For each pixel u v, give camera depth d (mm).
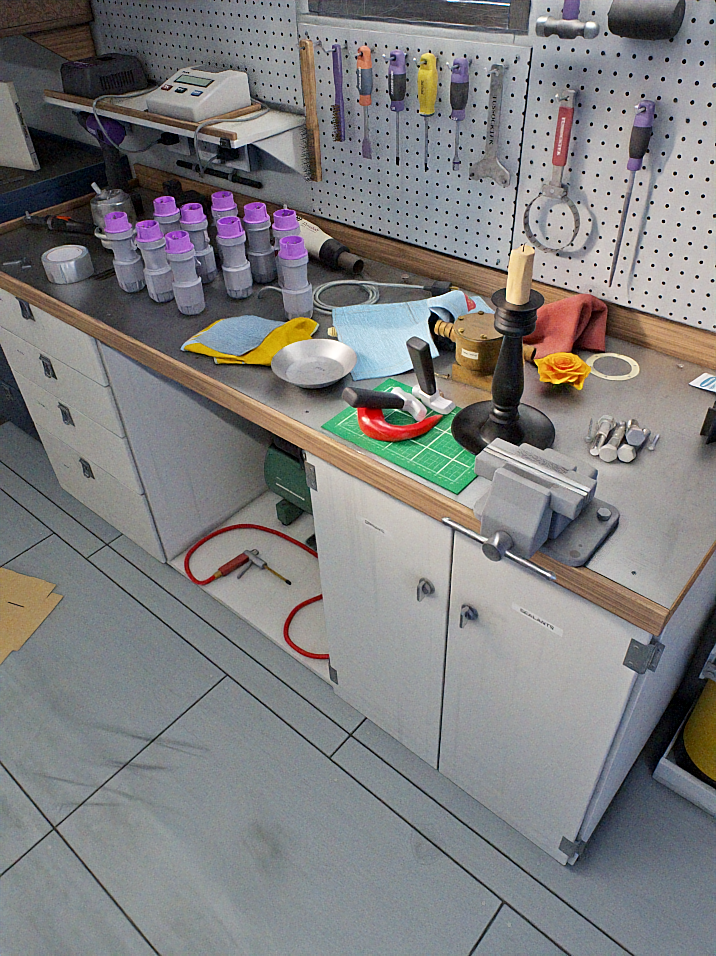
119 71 1758
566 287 1356
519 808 1398
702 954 1361
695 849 1503
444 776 1645
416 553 1166
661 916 1412
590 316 1311
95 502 2174
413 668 1383
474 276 1486
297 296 1390
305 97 1469
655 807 1572
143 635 1985
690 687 1724
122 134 1775
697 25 1003
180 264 1403
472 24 1225
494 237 1402
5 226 1867
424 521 1105
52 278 1623
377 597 1329
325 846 1539
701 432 1111
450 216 1444
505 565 1031
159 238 1442
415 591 1230
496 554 878
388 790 1626
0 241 1832
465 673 1264
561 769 1221
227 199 1540
